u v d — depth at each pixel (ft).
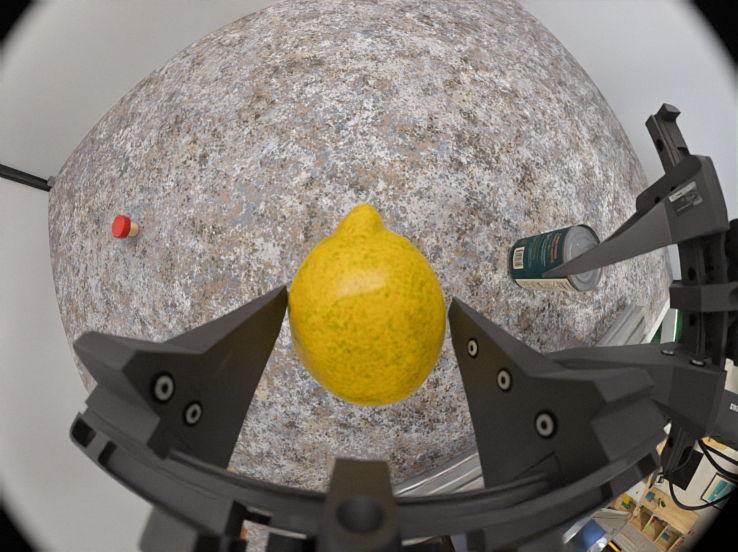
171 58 0.856
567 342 0.897
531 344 0.888
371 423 0.857
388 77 0.893
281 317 0.337
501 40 0.933
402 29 0.906
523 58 0.935
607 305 0.913
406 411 0.863
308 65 0.882
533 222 0.900
